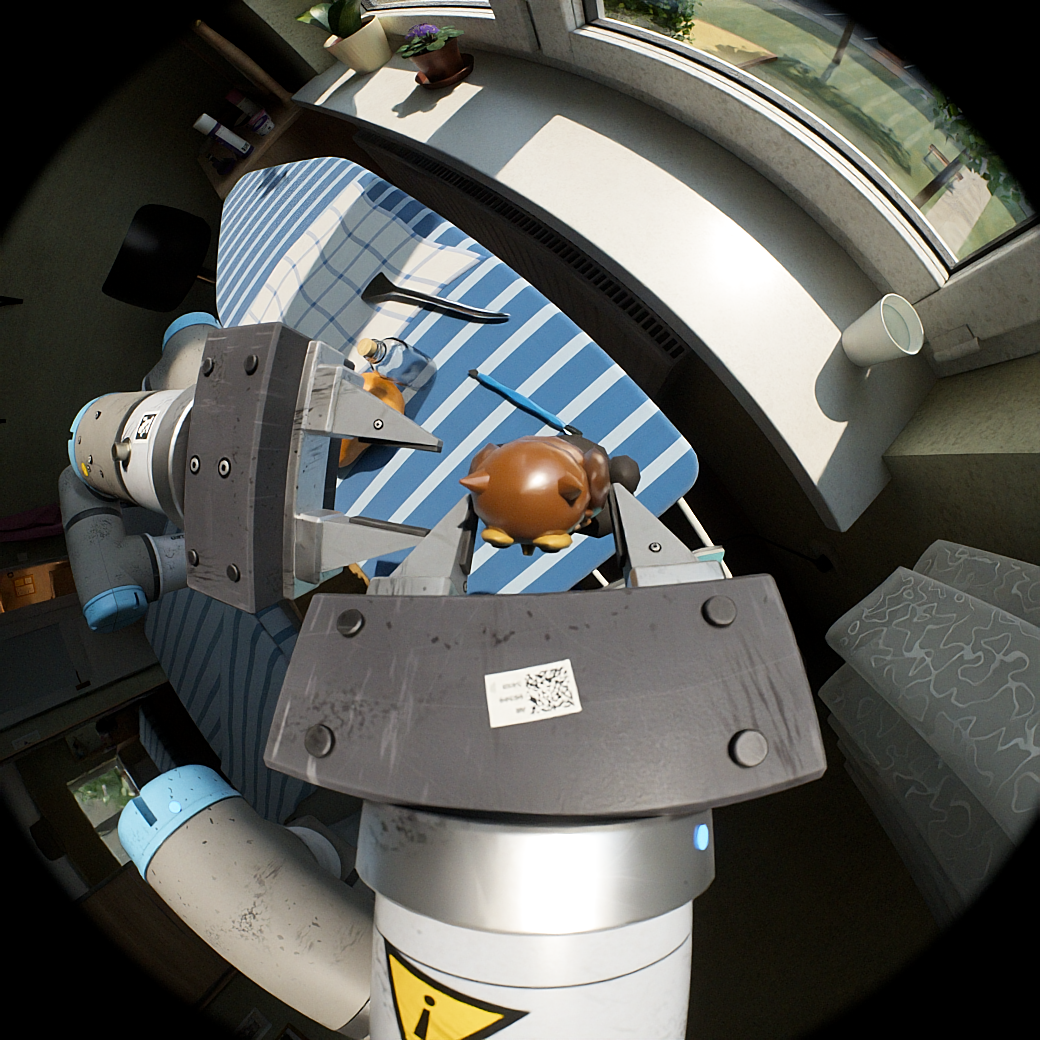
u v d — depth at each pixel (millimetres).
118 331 871
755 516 935
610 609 62
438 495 362
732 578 63
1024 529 100
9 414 466
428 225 330
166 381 184
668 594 62
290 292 384
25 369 466
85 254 462
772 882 409
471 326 334
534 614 64
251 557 98
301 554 115
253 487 96
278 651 907
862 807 399
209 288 1176
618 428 315
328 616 68
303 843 108
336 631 65
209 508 96
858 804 414
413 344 350
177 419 89
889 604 410
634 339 475
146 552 231
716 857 585
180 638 1149
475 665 58
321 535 116
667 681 51
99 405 101
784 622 53
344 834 898
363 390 117
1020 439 90
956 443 164
